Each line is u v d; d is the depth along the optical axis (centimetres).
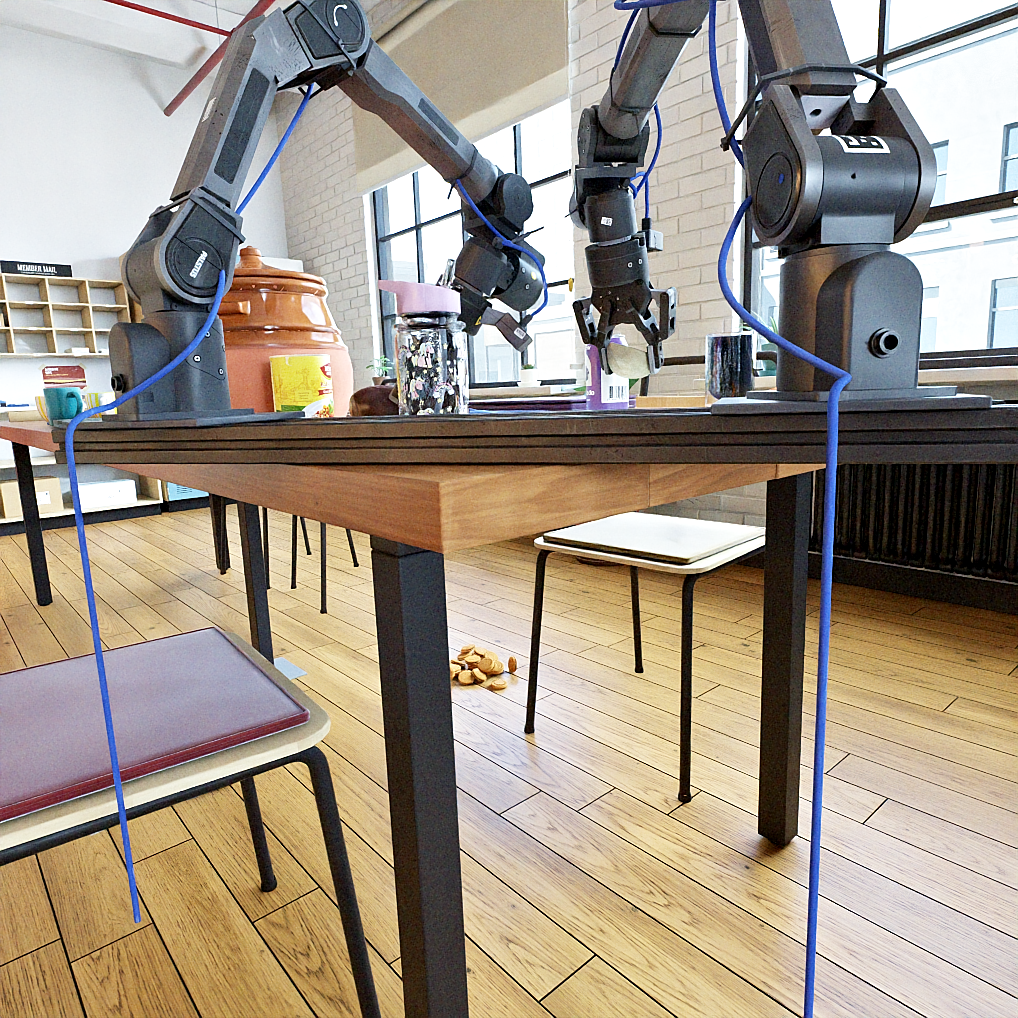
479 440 46.9
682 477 54.1
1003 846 116.9
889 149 39.3
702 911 105.3
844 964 94.8
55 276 480.5
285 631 238.4
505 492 42.0
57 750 66.4
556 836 124.1
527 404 131.5
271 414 60.8
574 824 127.3
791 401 39.2
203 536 410.5
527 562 319.2
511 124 362.8
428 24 404.1
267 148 566.8
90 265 494.7
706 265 294.3
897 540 237.8
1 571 342.7
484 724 166.7
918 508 231.7
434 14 399.1
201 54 445.9
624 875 113.6
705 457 41.5
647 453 42.7
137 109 503.7
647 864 116.0
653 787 138.0
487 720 168.8
